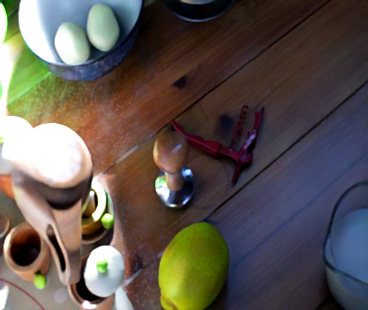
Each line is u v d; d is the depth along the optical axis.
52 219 0.682
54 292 0.749
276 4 0.927
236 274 0.747
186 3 0.896
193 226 0.711
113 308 0.736
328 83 0.860
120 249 0.770
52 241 0.704
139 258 0.764
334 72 0.868
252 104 0.852
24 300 0.746
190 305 0.686
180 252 0.689
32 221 0.704
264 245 0.761
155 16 0.930
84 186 0.707
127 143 0.836
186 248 0.689
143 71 0.887
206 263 0.683
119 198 0.801
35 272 0.727
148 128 0.844
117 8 0.920
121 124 0.850
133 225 0.784
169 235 0.775
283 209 0.781
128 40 0.822
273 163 0.810
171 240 0.772
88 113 0.861
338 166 0.802
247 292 0.736
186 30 0.915
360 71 0.866
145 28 0.921
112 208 0.782
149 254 0.765
